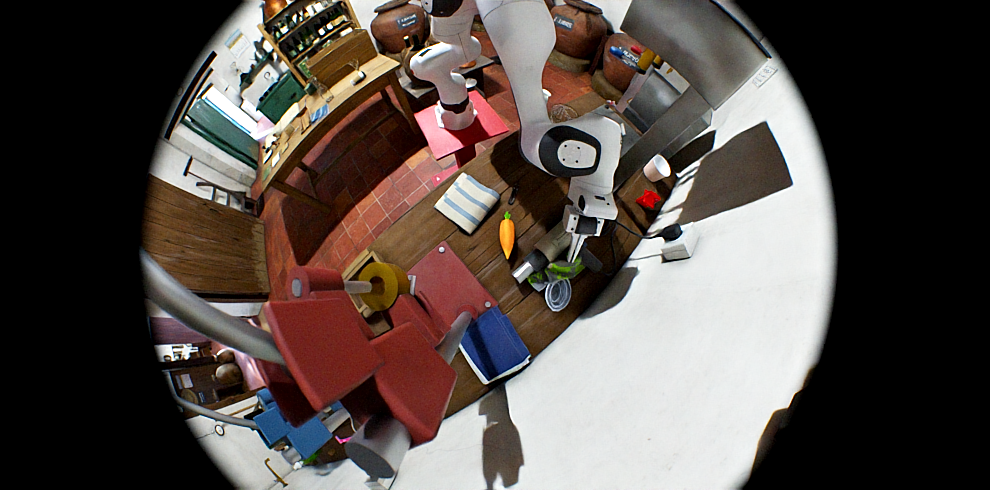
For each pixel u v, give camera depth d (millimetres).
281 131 797
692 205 392
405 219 585
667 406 120
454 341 258
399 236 577
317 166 1597
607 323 397
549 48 195
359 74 773
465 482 188
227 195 954
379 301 210
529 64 233
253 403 444
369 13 1040
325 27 754
